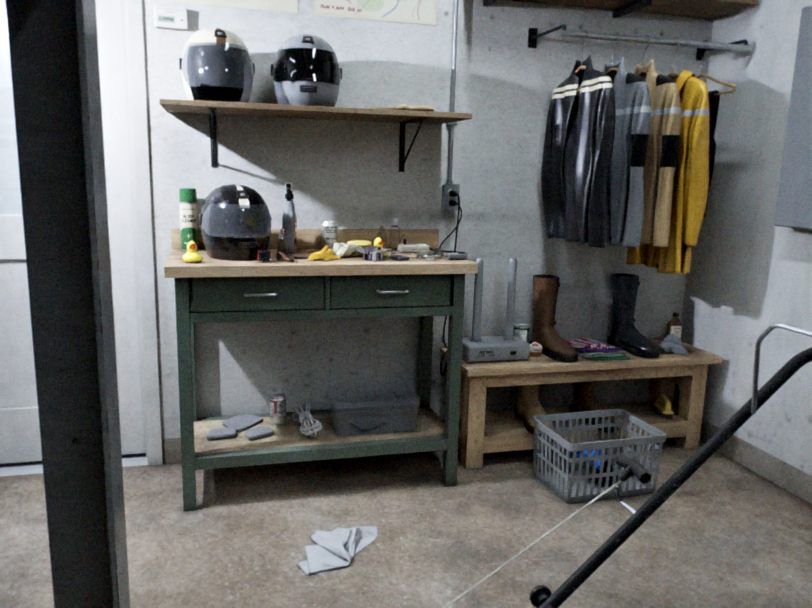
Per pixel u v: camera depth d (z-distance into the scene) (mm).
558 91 2907
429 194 2997
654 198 2755
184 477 2509
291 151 2817
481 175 3039
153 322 2800
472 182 3035
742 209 3029
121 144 2752
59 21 307
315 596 2051
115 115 2726
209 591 2062
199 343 2874
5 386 2831
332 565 2197
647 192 2774
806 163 2576
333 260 2547
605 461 2873
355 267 2465
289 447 2626
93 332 336
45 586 2066
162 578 2121
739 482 2893
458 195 2889
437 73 2904
